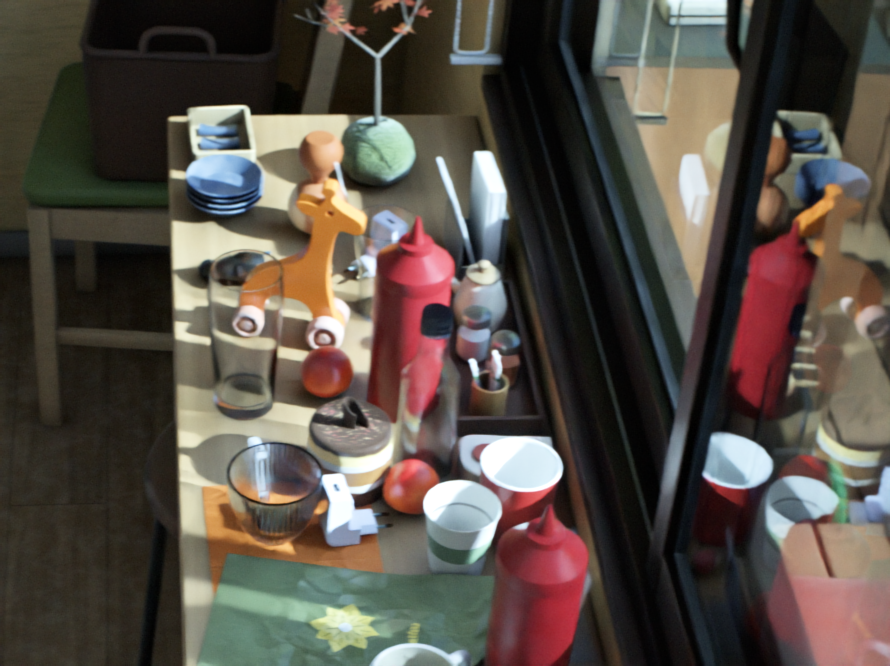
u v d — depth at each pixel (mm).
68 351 3463
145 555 3130
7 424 3325
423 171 2562
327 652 1977
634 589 1957
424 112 3194
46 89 3412
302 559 2065
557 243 2312
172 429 2628
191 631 1990
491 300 2289
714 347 1710
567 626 1846
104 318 3530
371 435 2085
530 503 2034
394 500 2096
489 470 2076
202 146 2558
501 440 2068
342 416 2086
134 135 2967
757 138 1558
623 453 2065
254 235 2447
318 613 2012
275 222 2468
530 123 2487
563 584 1797
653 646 1887
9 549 3125
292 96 3237
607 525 2034
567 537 1811
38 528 3160
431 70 3098
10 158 3504
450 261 2111
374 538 2091
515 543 1809
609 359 2169
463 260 2426
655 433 2035
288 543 2080
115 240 3068
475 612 2020
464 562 2026
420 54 3219
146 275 3621
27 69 3380
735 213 1613
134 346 3213
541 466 2080
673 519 1849
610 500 2050
